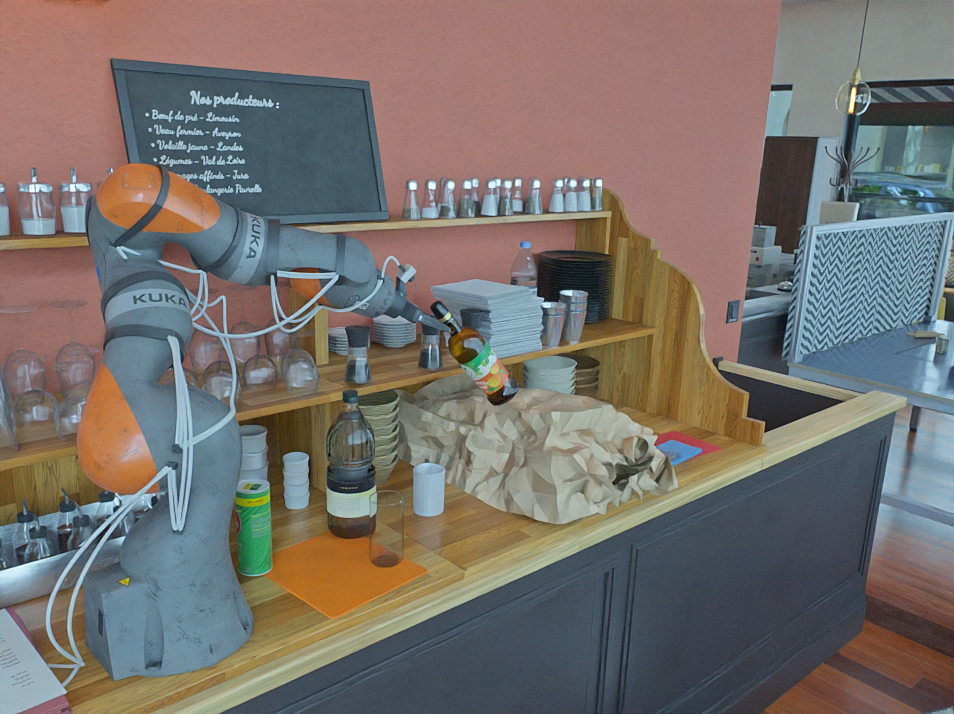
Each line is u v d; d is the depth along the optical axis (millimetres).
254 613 1499
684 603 2305
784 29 8733
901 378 4037
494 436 2024
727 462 2295
